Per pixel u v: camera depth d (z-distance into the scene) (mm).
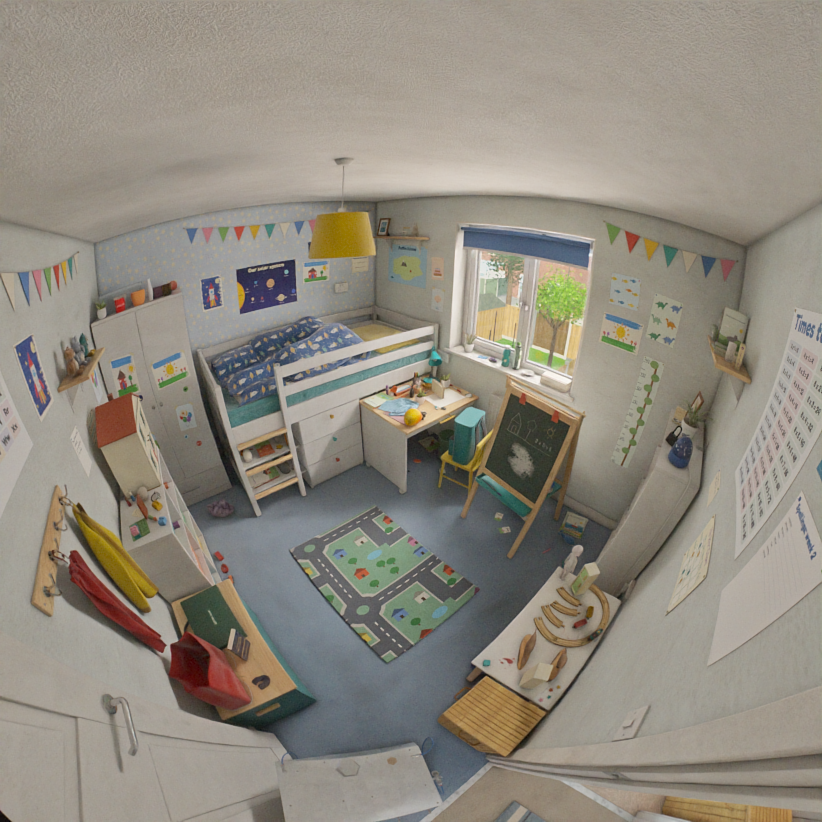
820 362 260
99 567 595
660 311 1587
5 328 339
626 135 479
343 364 2505
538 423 1956
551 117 521
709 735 111
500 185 1685
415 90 466
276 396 2154
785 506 277
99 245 1351
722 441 946
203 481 2307
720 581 402
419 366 3055
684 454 1103
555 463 1850
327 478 2787
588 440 2258
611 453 2129
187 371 1967
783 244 460
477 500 2640
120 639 457
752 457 541
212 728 452
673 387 1651
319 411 2444
